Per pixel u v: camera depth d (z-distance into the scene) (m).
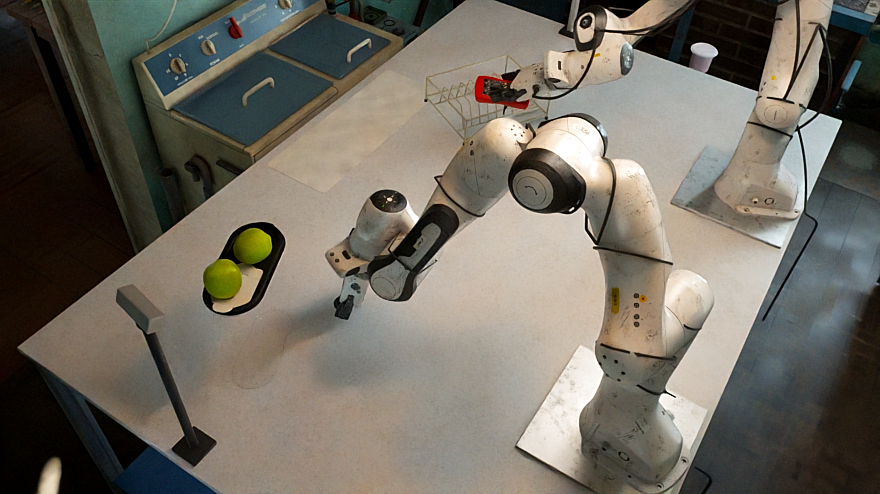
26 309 2.669
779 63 1.686
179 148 2.352
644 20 1.766
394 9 3.328
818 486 2.326
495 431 1.501
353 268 1.488
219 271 1.326
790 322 2.772
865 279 2.936
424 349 1.632
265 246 1.401
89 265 2.822
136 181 2.528
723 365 1.635
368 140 2.116
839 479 2.345
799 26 1.546
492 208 1.947
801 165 2.121
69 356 1.582
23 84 3.586
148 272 1.750
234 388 1.545
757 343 2.699
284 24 2.557
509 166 1.211
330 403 1.530
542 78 1.799
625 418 1.379
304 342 1.631
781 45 1.671
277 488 1.401
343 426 1.495
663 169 2.084
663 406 1.546
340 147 2.090
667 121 2.238
